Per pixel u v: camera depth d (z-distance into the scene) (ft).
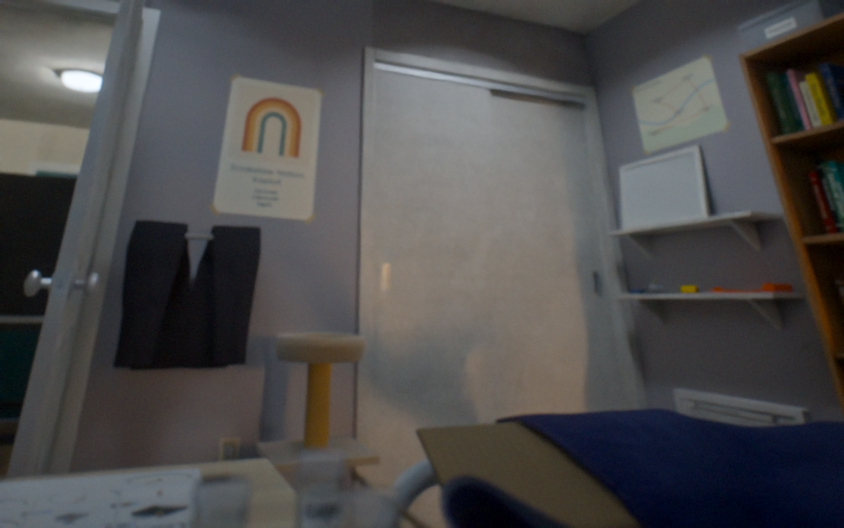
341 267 7.677
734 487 1.406
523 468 1.342
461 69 9.745
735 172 7.895
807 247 6.152
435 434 1.386
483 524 1.063
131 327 6.130
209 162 7.565
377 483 6.852
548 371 8.391
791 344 6.858
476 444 1.383
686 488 1.363
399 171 8.633
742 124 7.920
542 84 10.316
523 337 8.455
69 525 1.196
